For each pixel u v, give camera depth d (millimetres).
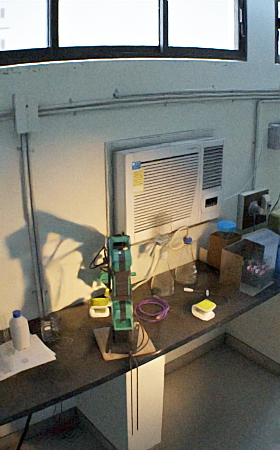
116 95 1906
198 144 2163
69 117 1829
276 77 2564
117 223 2117
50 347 1836
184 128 2236
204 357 2957
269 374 2749
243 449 2163
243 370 2806
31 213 1845
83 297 2183
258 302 2180
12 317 1777
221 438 2256
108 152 1990
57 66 1714
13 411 1466
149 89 2028
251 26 2300
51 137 1809
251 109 2507
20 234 1865
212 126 2353
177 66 2082
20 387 1591
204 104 2268
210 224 2589
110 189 2062
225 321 2047
